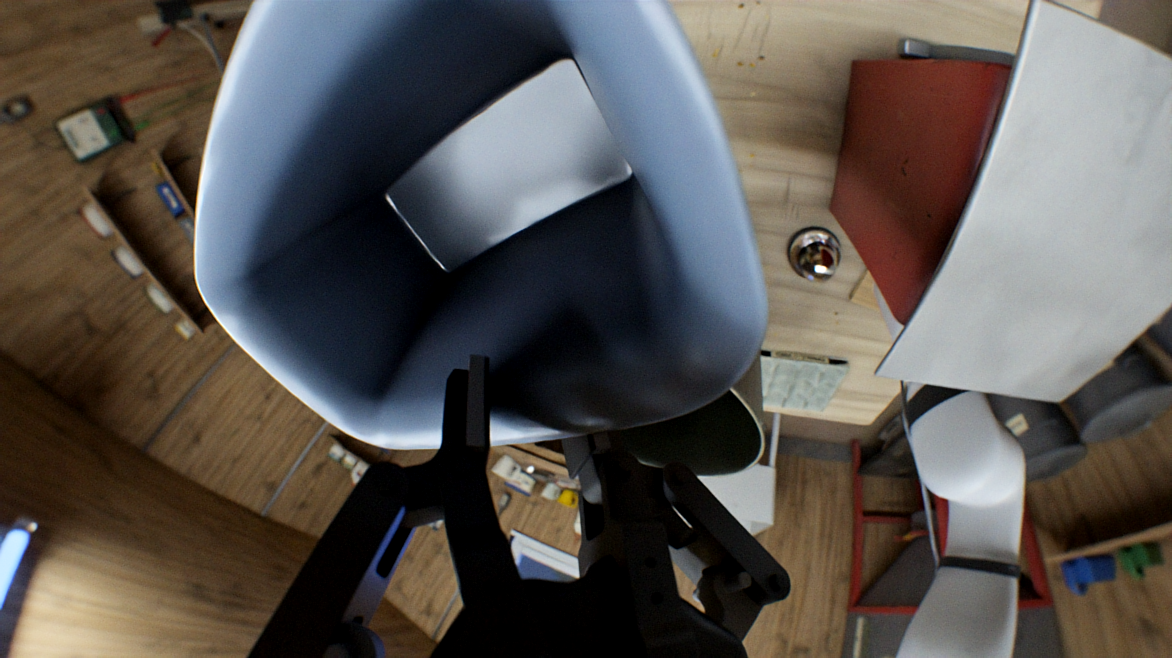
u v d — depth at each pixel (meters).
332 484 1.798
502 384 0.107
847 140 0.252
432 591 1.535
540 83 0.135
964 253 0.098
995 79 0.056
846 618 1.023
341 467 1.901
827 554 1.384
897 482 1.548
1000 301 0.097
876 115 0.182
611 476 0.080
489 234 0.200
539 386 0.099
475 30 0.059
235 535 0.780
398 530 0.059
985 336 0.114
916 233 0.153
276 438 1.384
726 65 0.272
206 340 0.946
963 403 0.157
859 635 0.817
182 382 0.798
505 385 0.106
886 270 0.199
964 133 0.088
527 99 0.141
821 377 0.515
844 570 1.260
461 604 1.478
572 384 0.093
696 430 0.378
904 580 0.808
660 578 0.054
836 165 0.294
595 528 0.082
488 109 0.145
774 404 0.611
